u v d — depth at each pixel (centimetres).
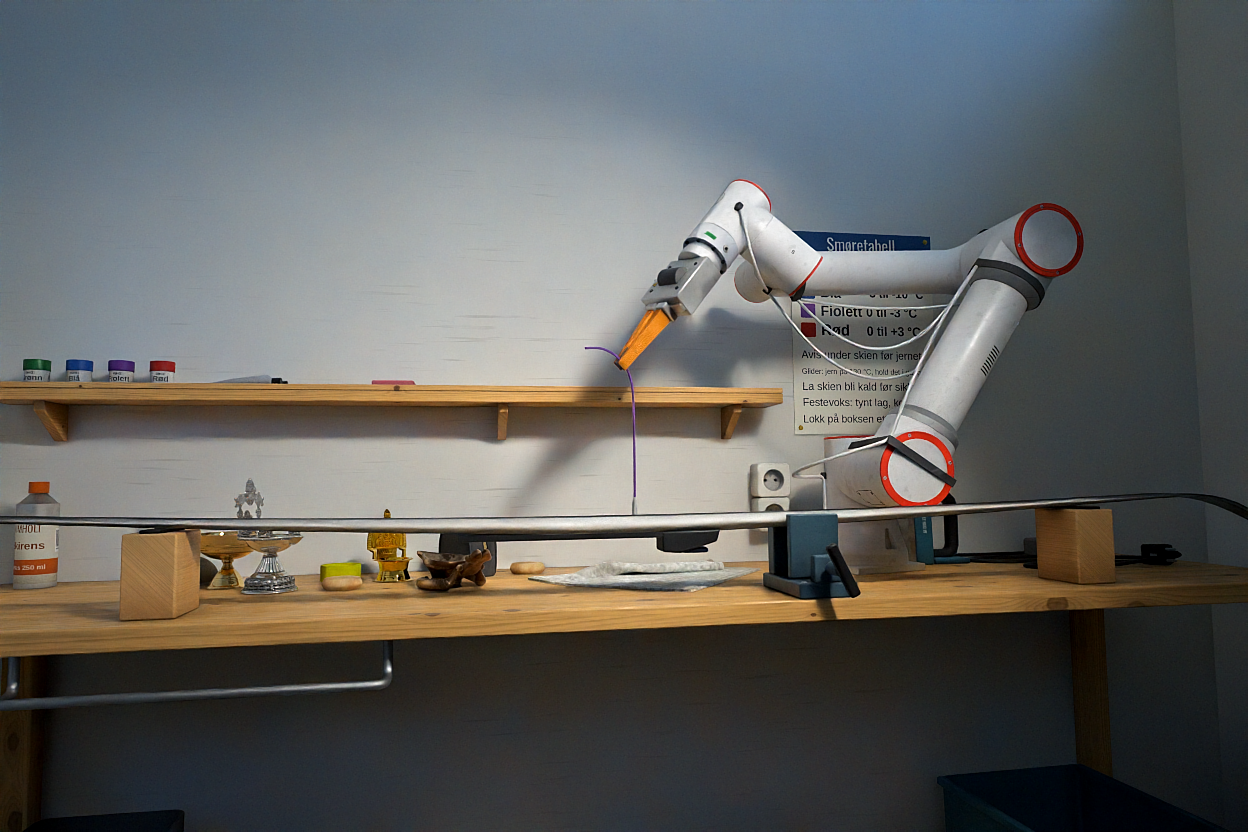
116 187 142.6
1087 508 118.8
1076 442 171.7
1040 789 156.0
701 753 153.0
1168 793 169.3
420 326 149.9
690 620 103.0
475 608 102.1
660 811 150.9
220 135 146.3
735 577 130.3
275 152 147.7
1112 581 118.3
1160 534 173.6
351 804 141.8
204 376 142.8
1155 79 181.9
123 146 143.3
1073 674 165.7
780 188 164.3
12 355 137.8
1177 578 123.3
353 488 145.7
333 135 149.7
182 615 99.3
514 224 154.3
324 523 102.4
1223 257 171.7
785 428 160.7
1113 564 118.5
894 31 171.4
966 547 165.5
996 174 173.1
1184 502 175.2
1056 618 167.9
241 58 147.9
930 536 146.9
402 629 96.9
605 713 150.5
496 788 146.2
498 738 146.9
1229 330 170.3
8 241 139.0
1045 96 176.7
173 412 141.5
